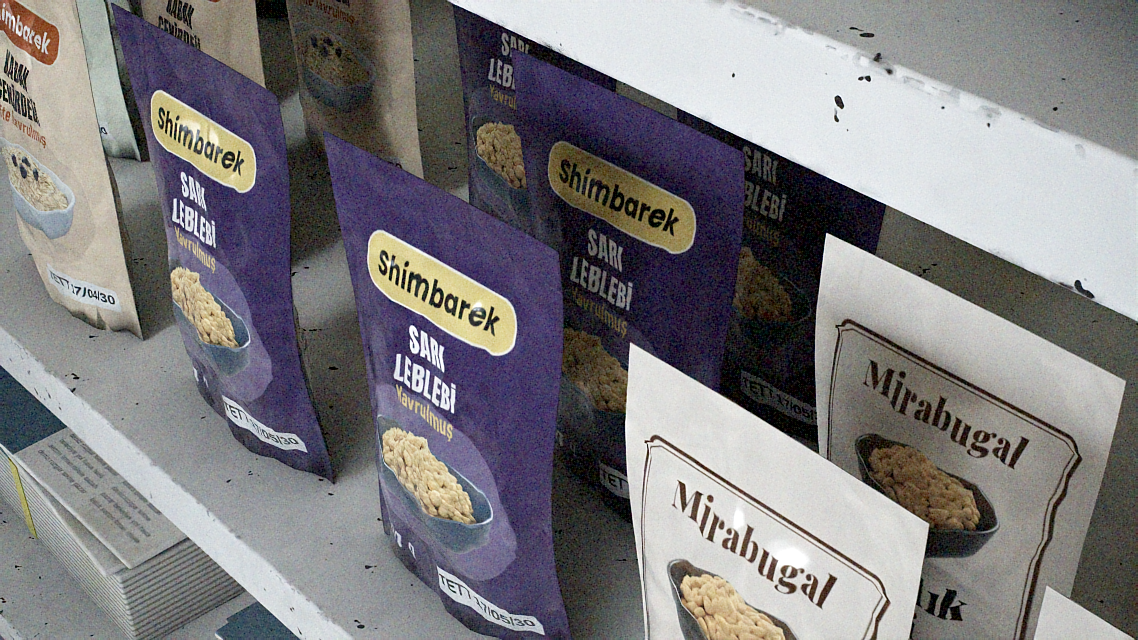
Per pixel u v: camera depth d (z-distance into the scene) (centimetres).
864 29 32.4
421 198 55.6
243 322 67.2
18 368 81.7
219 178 64.9
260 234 64.2
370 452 72.8
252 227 64.2
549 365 54.1
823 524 46.1
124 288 79.0
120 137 93.5
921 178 31.7
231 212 65.1
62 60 72.7
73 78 72.6
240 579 70.2
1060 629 41.2
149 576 102.7
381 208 57.7
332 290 83.0
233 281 66.6
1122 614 63.4
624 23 36.4
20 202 80.1
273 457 72.6
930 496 53.3
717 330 60.1
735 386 73.7
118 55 105.2
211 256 67.0
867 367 54.5
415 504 61.6
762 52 33.5
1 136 79.2
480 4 40.1
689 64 35.3
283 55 104.4
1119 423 72.5
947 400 52.4
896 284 52.8
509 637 63.1
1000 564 52.9
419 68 102.2
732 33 34.0
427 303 56.9
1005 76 30.7
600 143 61.4
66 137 74.5
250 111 62.5
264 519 69.5
